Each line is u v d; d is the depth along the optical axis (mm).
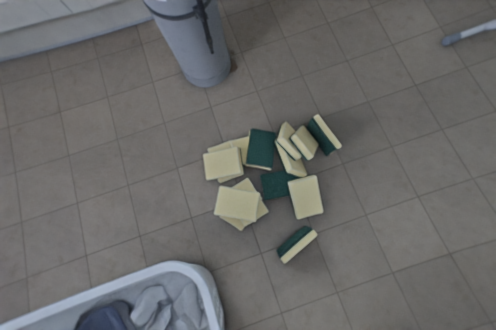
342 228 757
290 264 741
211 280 685
